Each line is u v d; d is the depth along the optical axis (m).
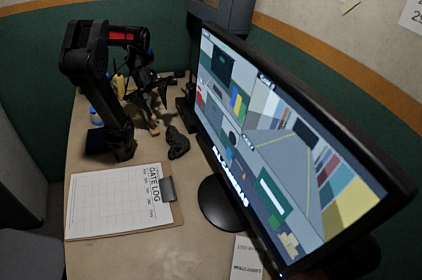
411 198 0.136
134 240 0.458
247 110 0.355
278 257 0.340
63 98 0.961
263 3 0.509
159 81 0.624
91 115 0.710
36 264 0.554
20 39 0.674
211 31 0.419
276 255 0.346
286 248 0.315
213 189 0.589
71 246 0.411
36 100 0.890
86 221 0.464
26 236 0.616
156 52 1.032
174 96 0.941
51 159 1.163
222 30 0.400
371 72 0.302
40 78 0.834
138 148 0.682
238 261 0.447
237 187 0.447
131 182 0.576
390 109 0.284
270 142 0.313
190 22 0.992
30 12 0.628
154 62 1.065
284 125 0.276
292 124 0.262
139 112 0.824
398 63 0.255
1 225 0.845
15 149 0.896
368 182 0.173
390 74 0.272
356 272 0.230
